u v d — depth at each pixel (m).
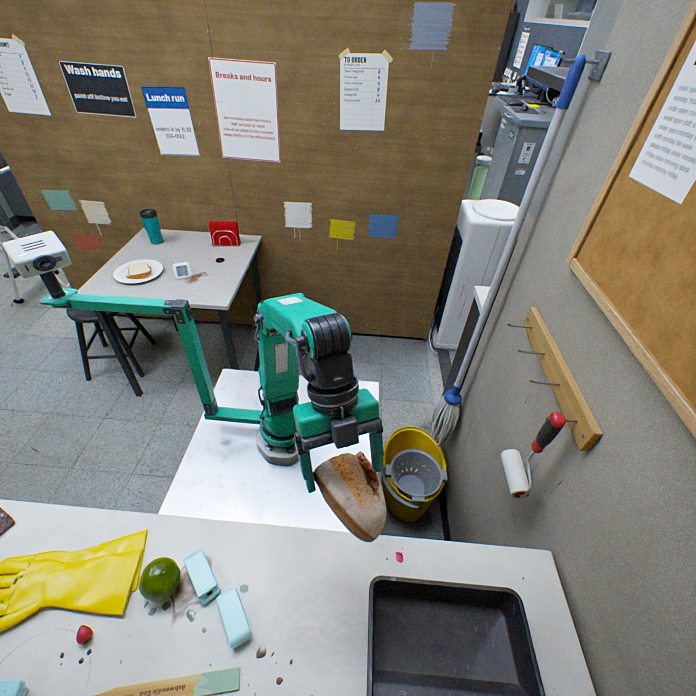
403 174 1.957
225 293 1.766
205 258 1.997
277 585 0.751
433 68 1.656
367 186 2.011
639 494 0.610
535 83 3.438
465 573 0.781
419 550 0.811
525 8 4.823
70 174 2.085
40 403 2.157
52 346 2.506
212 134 1.898
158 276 1.851
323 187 2.031
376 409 0.517
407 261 2.287
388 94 1.732
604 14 0.810
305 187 2.038
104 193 2.143
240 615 0.684
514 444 1.074
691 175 0.543
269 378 0.934
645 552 0.588
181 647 0.674
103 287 1.763
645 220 0.626
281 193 2.069
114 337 1.931
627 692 0.601
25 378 2.291
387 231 2.169
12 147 2.012
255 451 1.182
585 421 0.734
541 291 0.989
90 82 1.786
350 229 2.178
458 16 1.538
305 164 1.960
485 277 2.248
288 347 0.859
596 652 0.678
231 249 2.080
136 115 1.866
